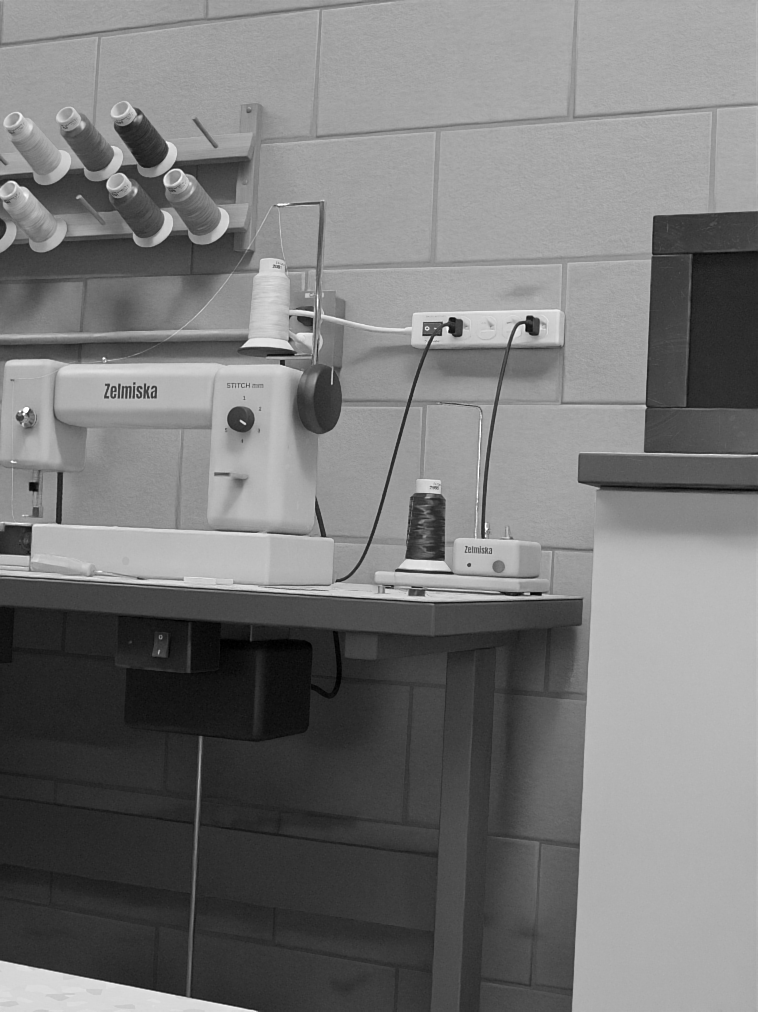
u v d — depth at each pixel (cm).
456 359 214.2
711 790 137.1
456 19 217.0
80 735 236.8
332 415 183.8
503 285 212.0
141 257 236.8
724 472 135.6
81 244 241.6
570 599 197.5
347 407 220.9
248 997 222.3
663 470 137.9
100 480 237.6
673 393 155.5
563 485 206.8
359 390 220.1
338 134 223.8
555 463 207.4
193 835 209.7
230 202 230.7
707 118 201.4
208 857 208.5
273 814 222.3
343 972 216.3
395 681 215.6
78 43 244.1
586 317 206.7
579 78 208.9
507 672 208.8
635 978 138.9
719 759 136.9
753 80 199.0
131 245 237.7
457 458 213.3
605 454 140.3
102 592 168.6
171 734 230.0
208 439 230.1
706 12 202.1
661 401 156.0
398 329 216.1
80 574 176.9
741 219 153.6
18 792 241.1
